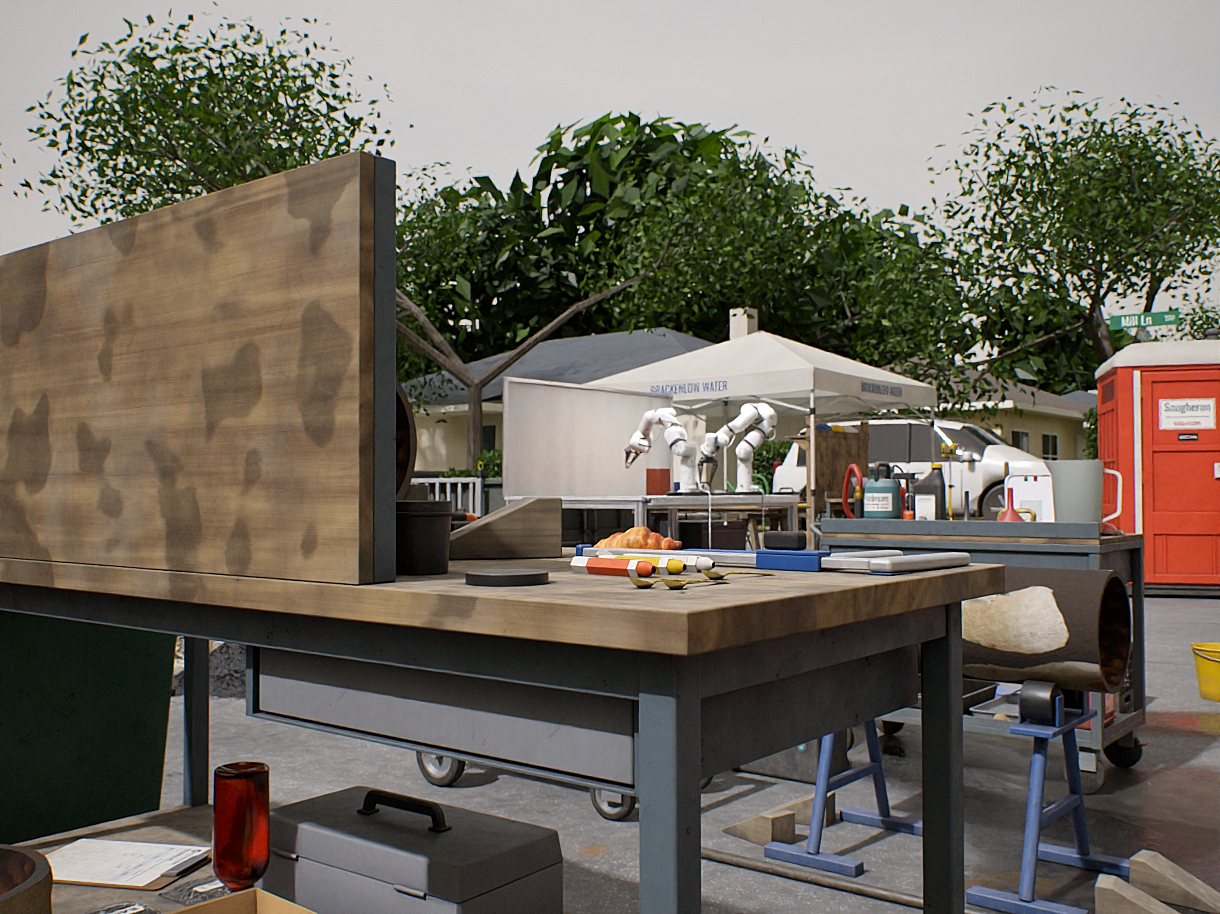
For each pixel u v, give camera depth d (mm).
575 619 964
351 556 1151
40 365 1579
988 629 2701
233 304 1288
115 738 2474
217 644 6813
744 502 7427
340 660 1293
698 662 975
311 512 1193
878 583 1159
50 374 1560
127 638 2485
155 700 2543
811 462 11616
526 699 1113
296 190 1218
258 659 1398
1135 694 3911
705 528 8690
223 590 1292
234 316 1287
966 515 3866
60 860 2076
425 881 1577
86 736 2424
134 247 1426
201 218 1332
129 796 2506
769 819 3036
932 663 1413
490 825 1739
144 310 1409
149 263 1403
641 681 970
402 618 1101
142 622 1485
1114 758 3923
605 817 3307
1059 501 3679
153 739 2543
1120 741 3904
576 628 963
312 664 1325
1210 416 9829
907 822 3171
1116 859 2850
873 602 1147
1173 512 9880
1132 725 3791
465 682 1166
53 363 1555
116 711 2473
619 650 991
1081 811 2852
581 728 1069
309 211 1203
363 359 1153
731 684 1024
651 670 963
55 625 2361
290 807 1841
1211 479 9817
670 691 950
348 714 1283
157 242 1392
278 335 1234
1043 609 2632
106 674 2451
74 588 1508
